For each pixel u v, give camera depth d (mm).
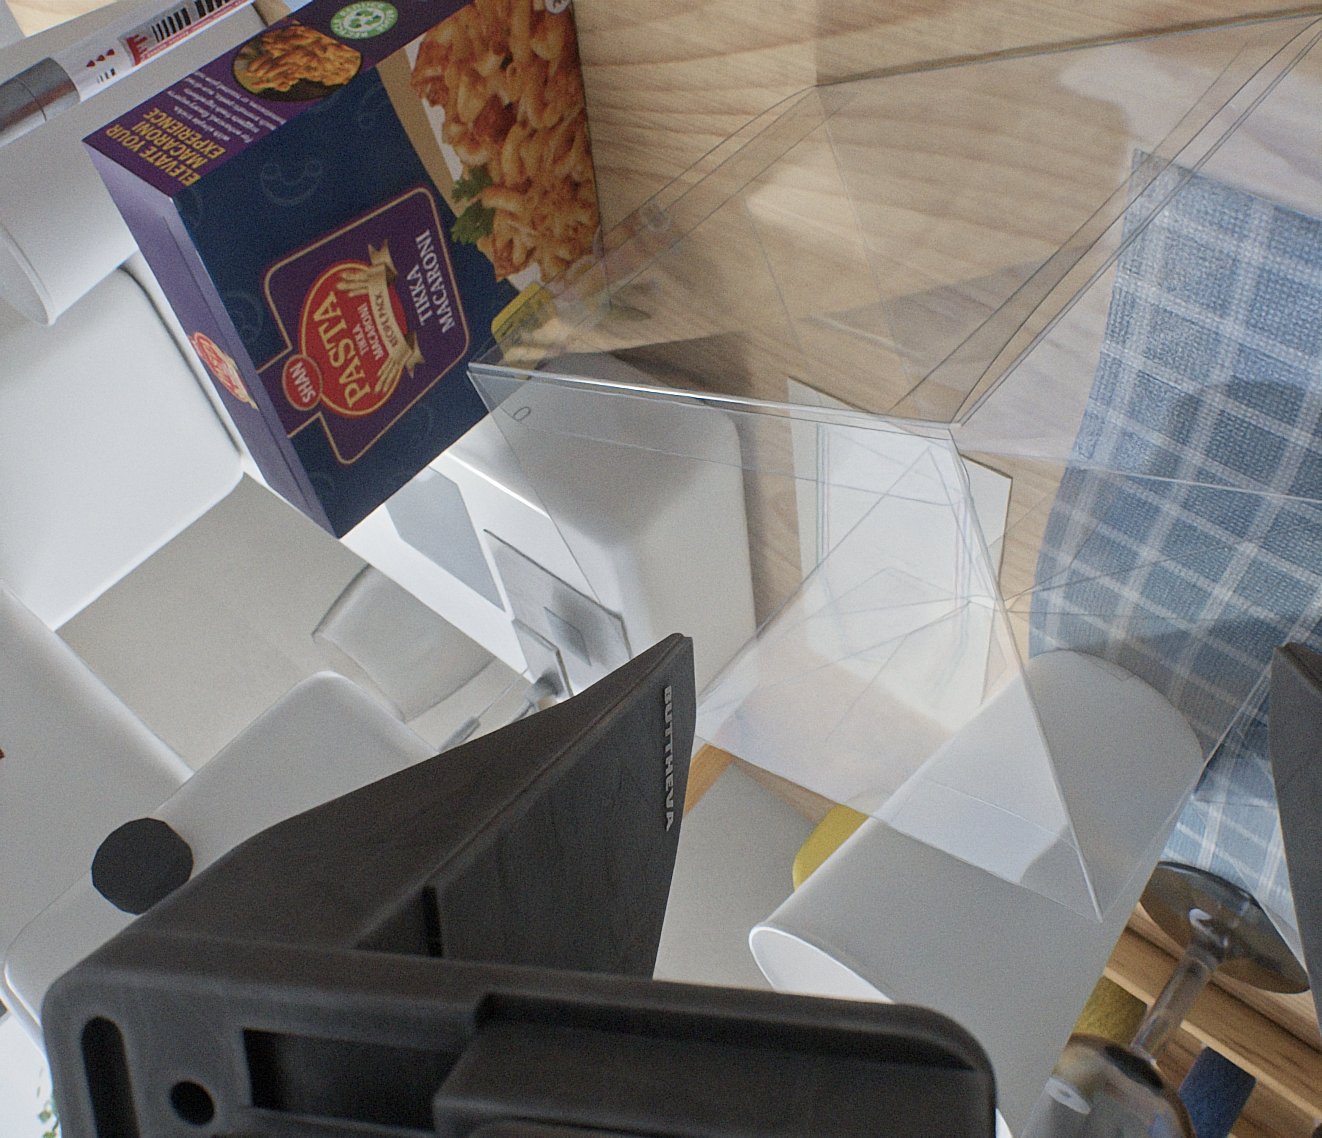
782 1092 62
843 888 321
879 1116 59
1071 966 311
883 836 332
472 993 70
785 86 292
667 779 136
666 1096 62
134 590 947
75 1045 77
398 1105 73
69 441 522
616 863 121
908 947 301
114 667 902
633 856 126
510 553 430
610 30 321
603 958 118
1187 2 213
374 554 568
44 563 542
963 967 298
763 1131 59
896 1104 60
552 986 70
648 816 130
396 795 100
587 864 113
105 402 527
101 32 348
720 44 297
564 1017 69
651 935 132
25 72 338
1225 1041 432
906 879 315
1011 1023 297
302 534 961
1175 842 400
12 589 536
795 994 68
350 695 382
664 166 344
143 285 526
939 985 295
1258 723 331
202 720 862
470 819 95
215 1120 75
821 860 515
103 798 373
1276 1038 431
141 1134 77
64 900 348
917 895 310
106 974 75
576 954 111
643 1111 61
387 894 83
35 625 429
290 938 77
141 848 342
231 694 872
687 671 146
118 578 580
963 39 250
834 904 317
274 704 384
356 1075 74
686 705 146
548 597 434
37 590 546
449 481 426
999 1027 295
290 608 915
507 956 96
